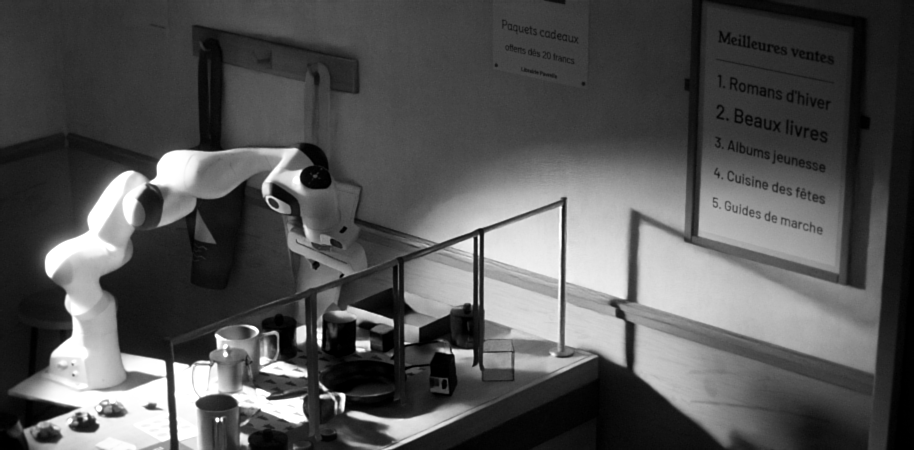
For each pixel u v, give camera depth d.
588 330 4.694
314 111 5.118
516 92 4.665
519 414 4.457
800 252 4.186
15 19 5.779
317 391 4.031
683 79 4.304
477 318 4.400
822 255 4.147
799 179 4.141
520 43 4.611
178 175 4.436
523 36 4.599
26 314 5.682
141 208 4.465
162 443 4.063
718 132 4.262
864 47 3.949
